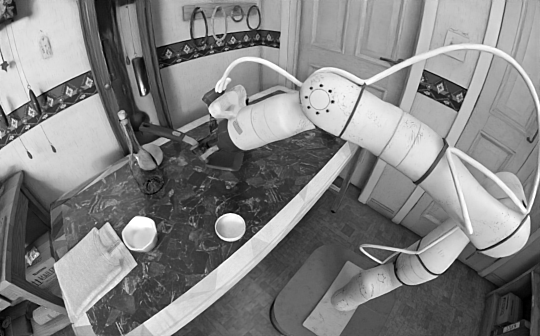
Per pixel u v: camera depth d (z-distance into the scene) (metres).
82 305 0.227
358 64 1.067
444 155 0.166
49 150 0.628
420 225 1.061
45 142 0.598
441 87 0.694
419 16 0.670
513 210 0.103
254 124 0.305
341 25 1.020
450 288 0.730
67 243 0.345
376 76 0.191
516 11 0.239
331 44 1.136
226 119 0.347
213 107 0.301
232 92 0.332
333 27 1.056
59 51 0.506
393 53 0.881
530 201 0.083
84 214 0.432
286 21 1.138
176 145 0.707
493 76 0.463
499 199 0.129
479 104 0.568
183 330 0.691
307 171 0.615
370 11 0.849
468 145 0.678
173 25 0.882
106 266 0.324
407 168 0.197
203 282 0.348
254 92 1.606
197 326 0.721
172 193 0.532
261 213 0.495
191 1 0.872
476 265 0.741
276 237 0.443
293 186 0.568
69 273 0.276
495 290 0.510
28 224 0.571
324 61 1.223
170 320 0.271
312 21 1.122
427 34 0.623
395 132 0.195
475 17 0.413
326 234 1.186
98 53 0.528
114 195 0.505
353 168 1.038
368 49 0.977
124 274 0.324
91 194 0.494
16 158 0.474
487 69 0.469
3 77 0.319
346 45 1.059
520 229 0.090
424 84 0.757
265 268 1.016
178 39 0.948
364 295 0.410
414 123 0.190
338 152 0.692
